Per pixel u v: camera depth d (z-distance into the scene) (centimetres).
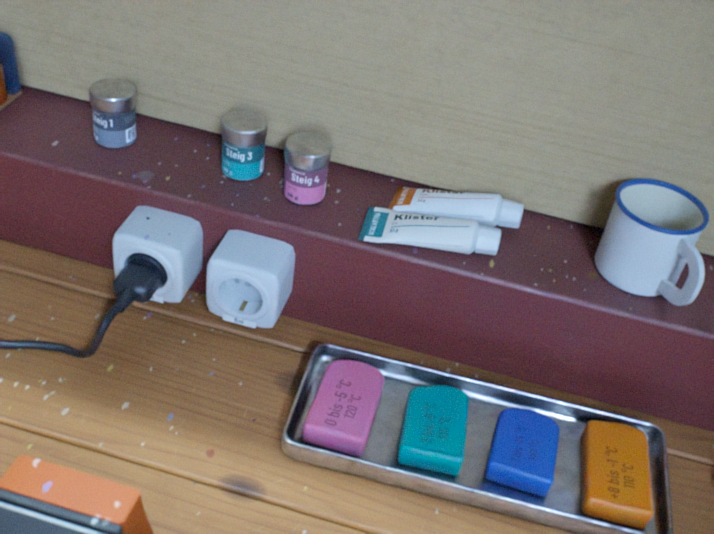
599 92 69.3
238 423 68.6
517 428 68.4
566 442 70.6
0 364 70.2
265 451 66.7
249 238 72.9
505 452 66.3
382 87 73.8
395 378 73.7
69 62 80.3
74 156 76.1
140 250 71.4
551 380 75.0
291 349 76.1
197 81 78.1
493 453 66.1
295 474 65.4
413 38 70.5
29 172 75.7
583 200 75.5
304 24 72.1
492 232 70.6
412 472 64.3
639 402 74.0
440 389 70.6
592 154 72.6
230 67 76.4
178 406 69.1
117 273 73.9
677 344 69.3
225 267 70.3
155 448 65.7
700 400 72.2
